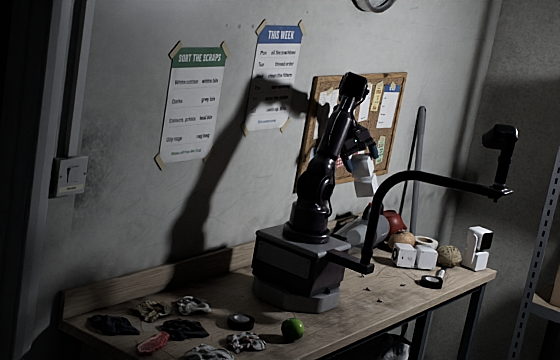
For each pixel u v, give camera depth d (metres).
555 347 4.053
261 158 2.980
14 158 2.276
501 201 4.118
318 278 2.740
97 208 2.474
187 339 2.471
